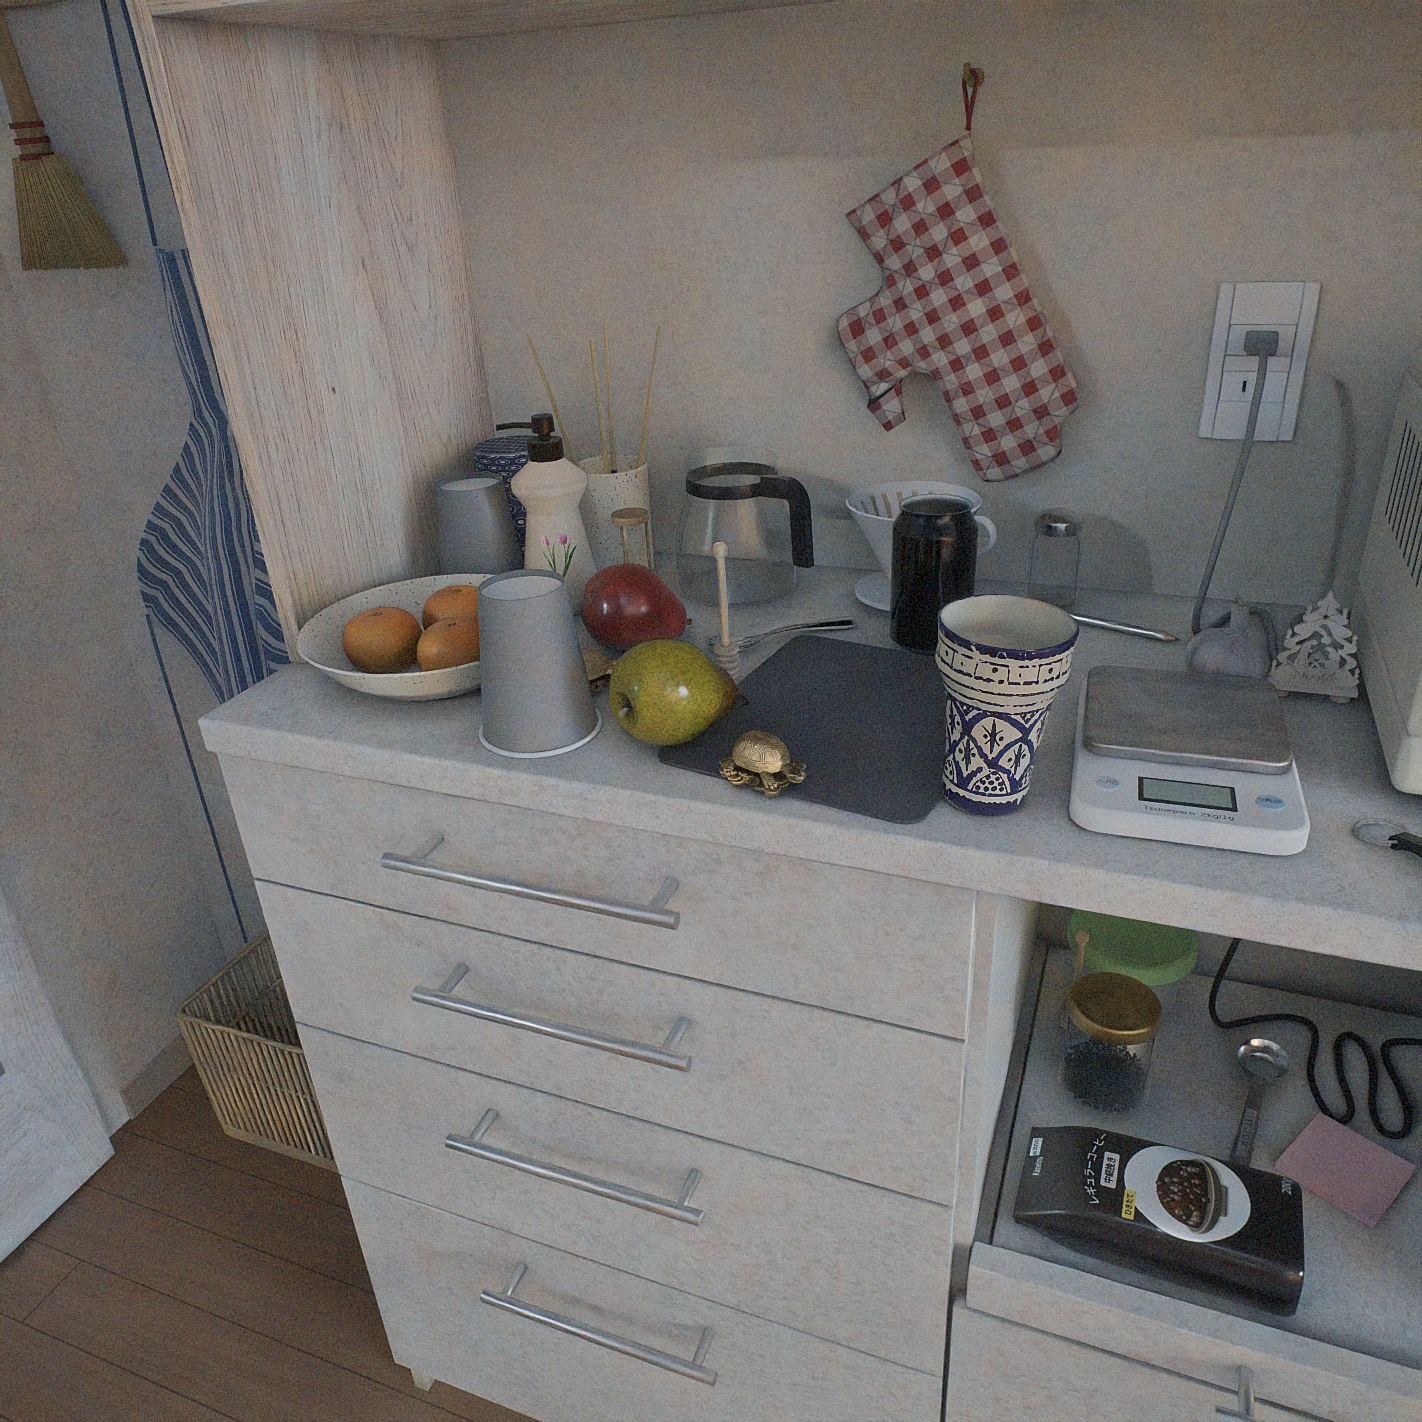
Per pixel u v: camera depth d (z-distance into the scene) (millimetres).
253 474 868
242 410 844
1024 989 1090
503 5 778
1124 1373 806
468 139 1029
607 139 982
